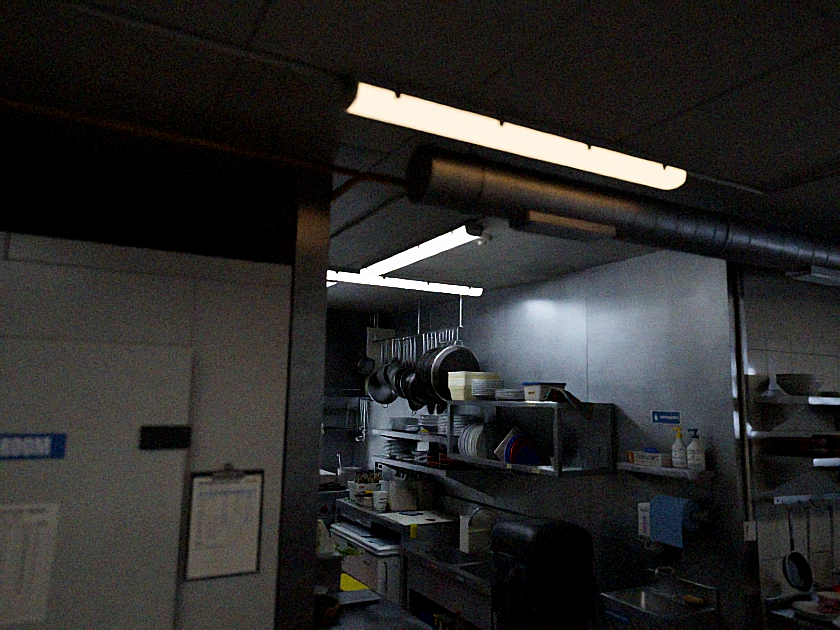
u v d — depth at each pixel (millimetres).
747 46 1549
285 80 1748
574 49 1570
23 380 1755
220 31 1524
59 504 1763
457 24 1474
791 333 3407
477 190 2061
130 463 1856
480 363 5068
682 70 1661
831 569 3179
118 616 1801
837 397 3252
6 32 1556
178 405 1934
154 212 3042
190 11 1449
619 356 3786
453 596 4108
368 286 4910
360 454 6976
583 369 4042
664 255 3557
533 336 4510
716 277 3258
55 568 1743
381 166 2373
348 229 3185
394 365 5690
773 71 1659
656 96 1801
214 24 1497
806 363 3439
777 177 2417
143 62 1675
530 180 2158
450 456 4529
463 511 5063
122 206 2958
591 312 4022
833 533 3205
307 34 1527
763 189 2551
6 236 1845
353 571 5220
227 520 2027
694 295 3364
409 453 5500
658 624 2966
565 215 2250
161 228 3326
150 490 1873
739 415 3132
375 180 2220
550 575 3395
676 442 3303
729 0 1376
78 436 1802
